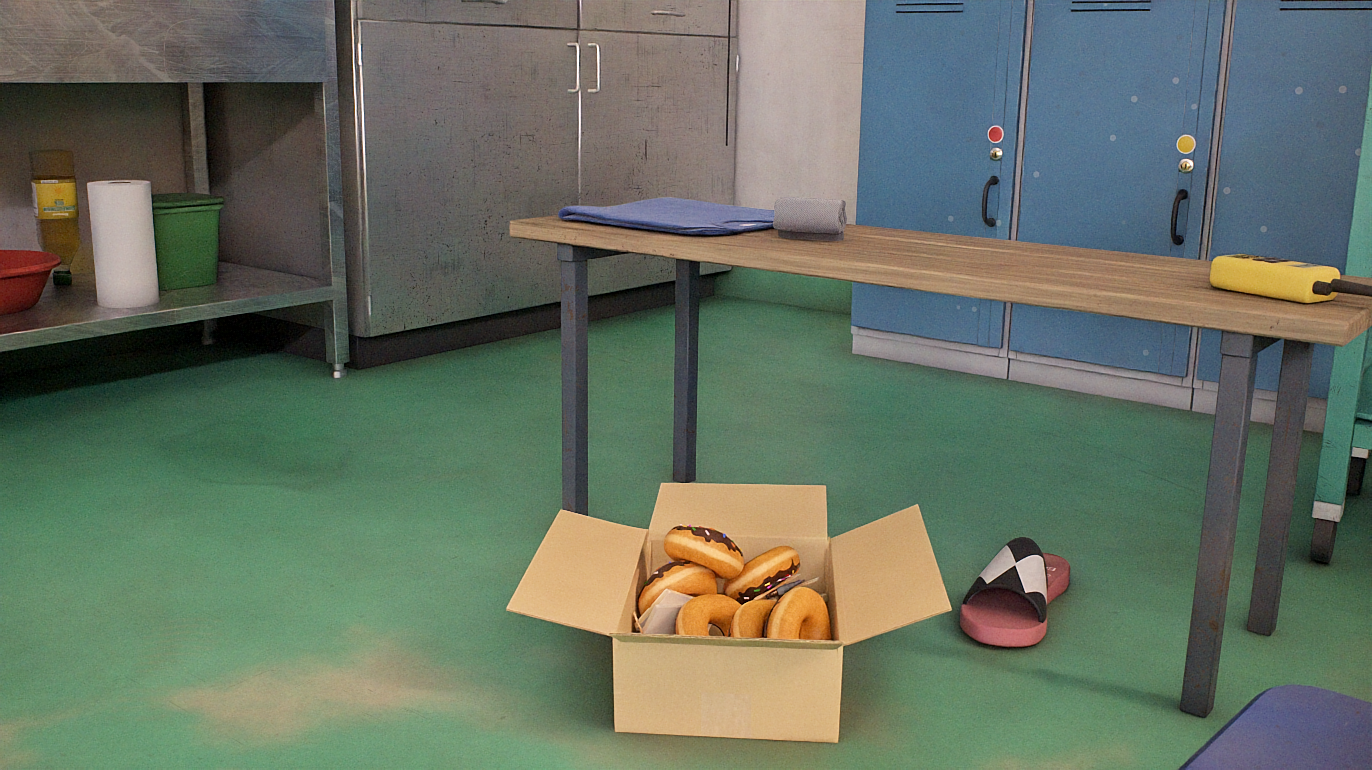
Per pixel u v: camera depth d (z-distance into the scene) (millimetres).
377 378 2731
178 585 1632
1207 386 2549
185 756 1229
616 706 1286
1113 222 2590
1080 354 2682
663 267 3499
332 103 2606
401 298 2791
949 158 2787
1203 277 1418
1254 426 2479
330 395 2584
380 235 2719
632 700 1283
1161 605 1627
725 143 3633
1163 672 1443
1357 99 2277
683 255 1639
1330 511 1750
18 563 1691
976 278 1396
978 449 2294
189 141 2915
